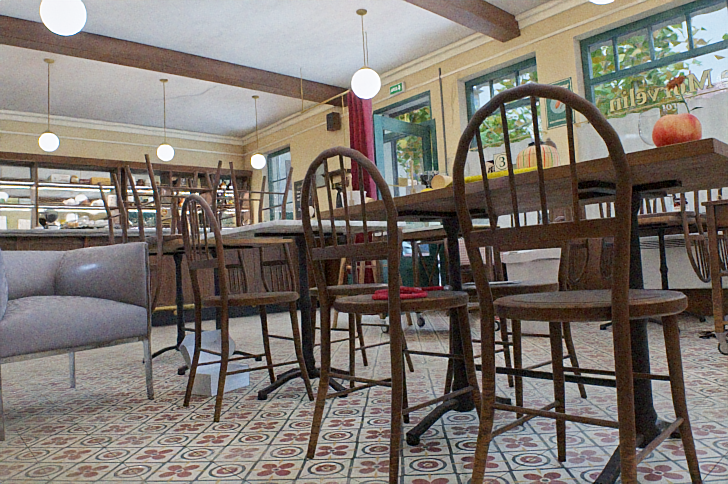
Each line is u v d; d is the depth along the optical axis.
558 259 3.641
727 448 1.367
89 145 7.819
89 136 7.827
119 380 2.852
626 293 0.926
